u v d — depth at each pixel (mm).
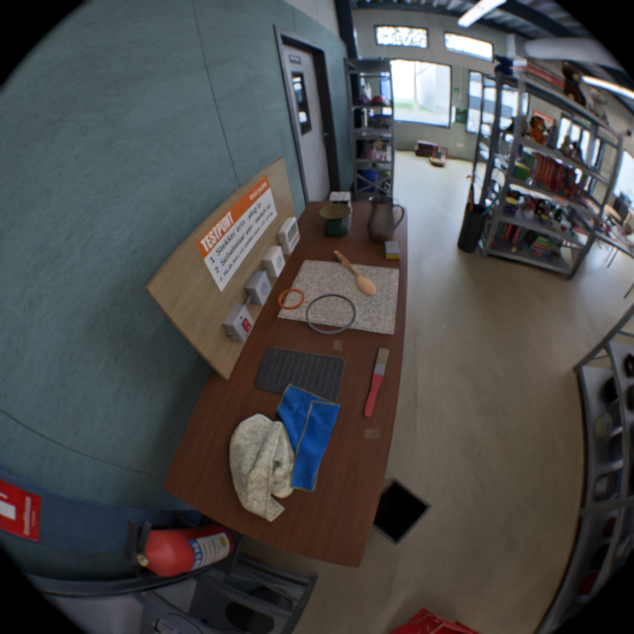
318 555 397
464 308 1846
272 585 657
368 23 2425
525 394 1298
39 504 128
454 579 658
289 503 494
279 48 864
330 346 772
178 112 543
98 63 169
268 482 494
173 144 587
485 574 606
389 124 2899
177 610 248
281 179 870
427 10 1649
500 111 1270
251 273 795
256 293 767
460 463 1144
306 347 780
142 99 389
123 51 209
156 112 463
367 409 621
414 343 1717
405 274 931
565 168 1327
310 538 430
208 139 730
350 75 2556
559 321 1583
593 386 1029
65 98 157
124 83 297
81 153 300
